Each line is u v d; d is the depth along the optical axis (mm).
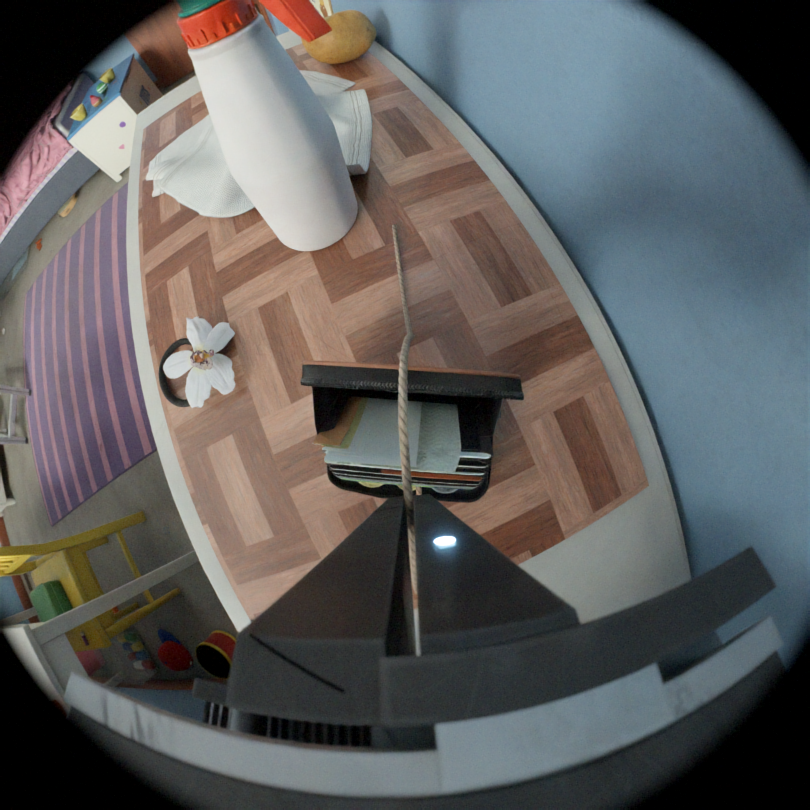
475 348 218
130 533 994
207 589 962
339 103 242
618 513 205
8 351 1148
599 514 203
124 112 836
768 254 77
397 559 59
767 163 55
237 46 70
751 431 121
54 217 1228
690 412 171
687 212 111
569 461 208
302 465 216
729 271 103
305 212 179
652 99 86
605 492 205
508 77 162
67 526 1012
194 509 219
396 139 238
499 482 209
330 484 214
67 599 536
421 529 74
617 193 151
